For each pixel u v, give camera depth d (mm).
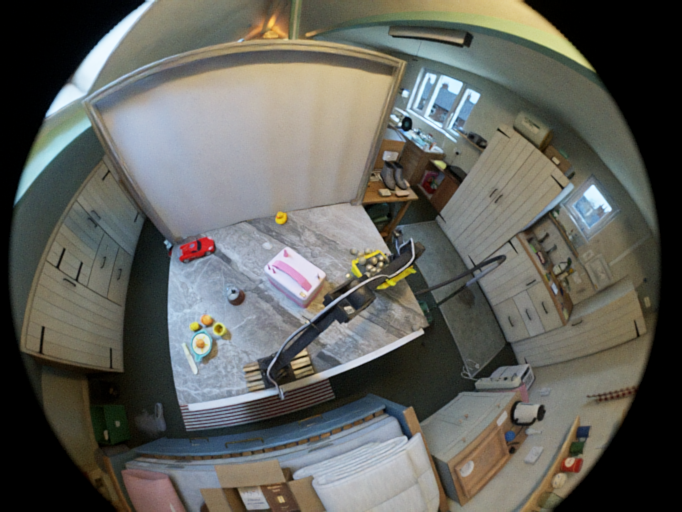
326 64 489
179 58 247
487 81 1298
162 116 402
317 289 855
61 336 414
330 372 762
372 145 918
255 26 1609
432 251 2294
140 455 486
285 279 802
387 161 1535
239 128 617
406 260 652
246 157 753
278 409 1225
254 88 492
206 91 420
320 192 1149
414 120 2873
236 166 773
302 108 643
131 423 770
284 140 757
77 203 674
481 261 1994
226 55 334
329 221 1194
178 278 848
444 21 376
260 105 564
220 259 949
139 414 856
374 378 1462
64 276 546
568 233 1104
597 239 786
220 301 837
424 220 2589
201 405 580
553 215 1236
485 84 1352
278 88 529
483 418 811
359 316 910
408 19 520
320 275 836
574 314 985
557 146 937
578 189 906
